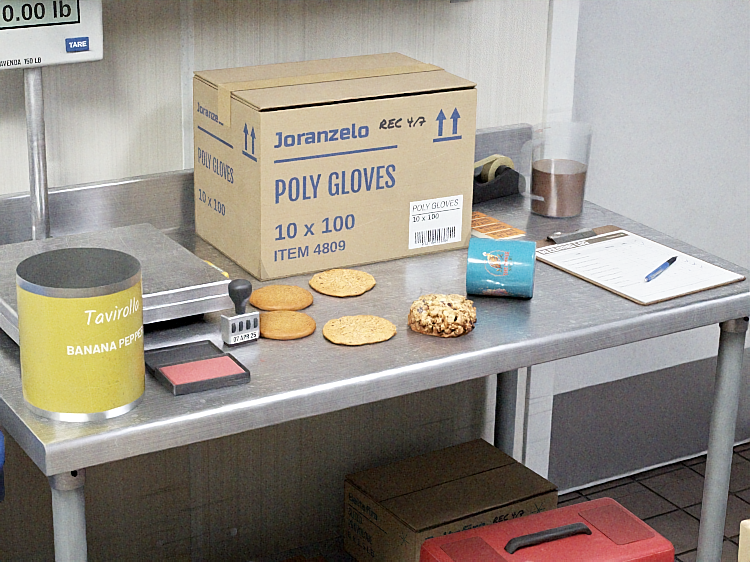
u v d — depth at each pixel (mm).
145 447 2019
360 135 2504
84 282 2110
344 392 2155
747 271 2597
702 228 3672
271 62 2775
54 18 2390
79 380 1991
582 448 3690
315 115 2453
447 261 2610
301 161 2467
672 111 3513
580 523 2770
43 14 2379
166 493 2940
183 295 2279
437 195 2611
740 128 3636
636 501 3699
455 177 2617
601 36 3345
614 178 3486
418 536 2826
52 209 2592
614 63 3385
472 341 2290
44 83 2574
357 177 2526
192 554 3010
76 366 1984
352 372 2177
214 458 2971
